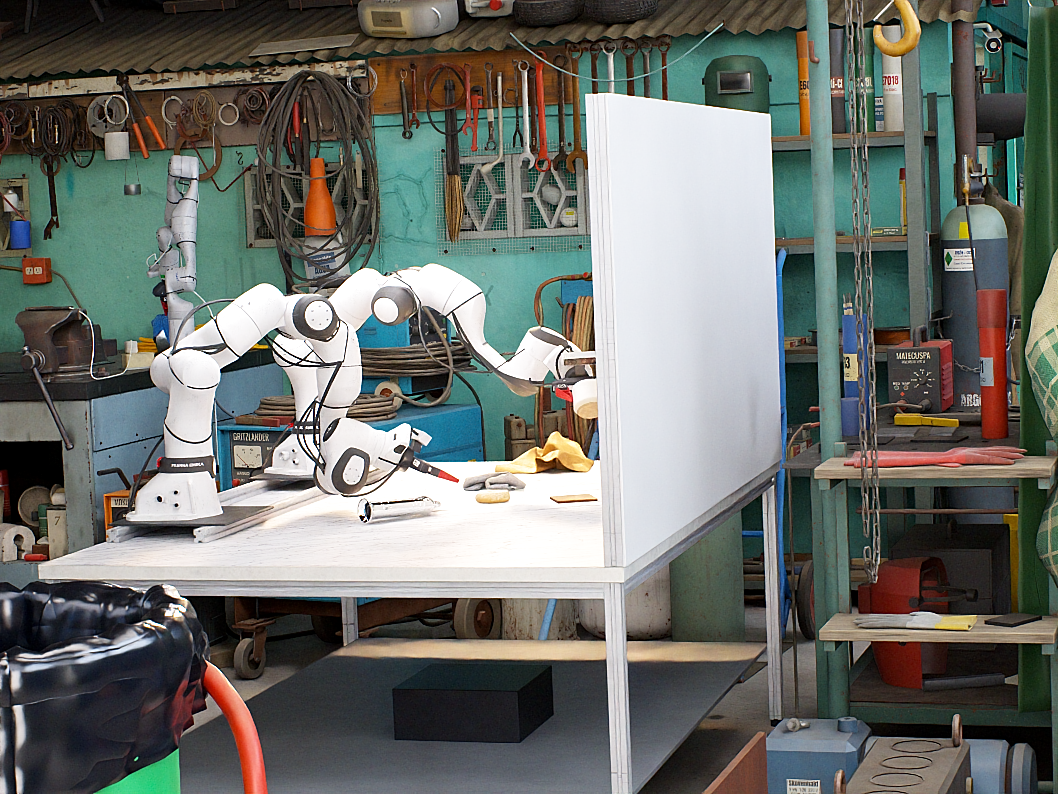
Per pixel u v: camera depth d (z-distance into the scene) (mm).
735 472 5776
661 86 8615
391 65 8905
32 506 8145
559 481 6122
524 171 8860
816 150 5070
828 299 5092
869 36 8075
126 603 3021
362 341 7620
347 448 5593
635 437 4763
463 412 7647
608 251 4618
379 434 5635
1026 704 5052
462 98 8771
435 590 4802
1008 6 10312
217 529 5315
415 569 4791
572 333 8565
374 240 8818
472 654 6480
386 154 8963
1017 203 10210
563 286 8587
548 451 6426
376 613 7258
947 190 8336
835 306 5099
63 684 2644
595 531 5183
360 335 7622
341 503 5859
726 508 5697
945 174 8333
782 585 7593
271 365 9009
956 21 8170
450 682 5513
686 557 7155
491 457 8948
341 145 9015
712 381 5524
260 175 8913
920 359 6248
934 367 6239
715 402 5553
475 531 5263
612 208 4611
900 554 6046
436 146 8899
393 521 5487
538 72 8686
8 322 9523
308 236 8995
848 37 4120
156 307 9315
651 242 4934
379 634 8094
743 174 5950
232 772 5229
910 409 6268
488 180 8865
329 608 7345
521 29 8802
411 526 5389
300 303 5495
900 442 5713
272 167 8792
